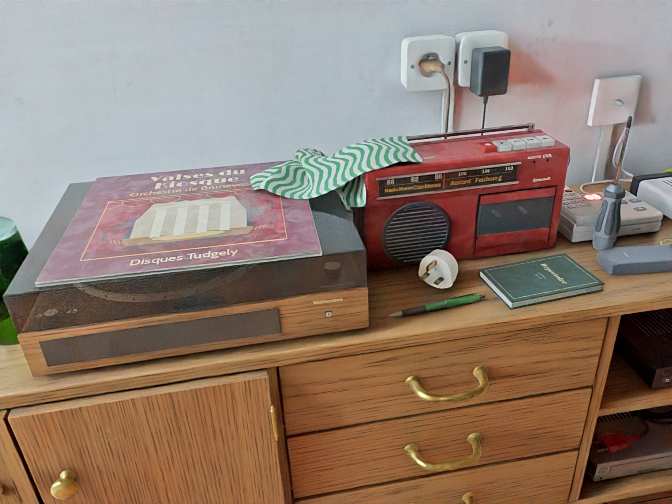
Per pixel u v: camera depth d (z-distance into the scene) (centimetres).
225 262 65.3
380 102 99.3
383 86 98.1
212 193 82.8
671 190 97.0
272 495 81.2
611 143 111.2
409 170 79.2
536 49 99.8
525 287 79.1
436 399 74.3
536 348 78.8
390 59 96.2
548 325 77.3
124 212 78.4
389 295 81.0
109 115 92.6
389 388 77.6
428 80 95.4
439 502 91.0
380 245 84.1
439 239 85.2
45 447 70.1
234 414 72.9
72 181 96.6
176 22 87.9
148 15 86.8
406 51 92.6
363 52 94.9
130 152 96.0
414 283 83.5
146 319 66.6
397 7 92.5
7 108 89.6
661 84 107.1
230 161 99.6
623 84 104.3
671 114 110.5
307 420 77.8
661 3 99.9
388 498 88.4
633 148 112.6
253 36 90.7
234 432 74.3
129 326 66.7
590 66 103.0
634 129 110.6
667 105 109.4
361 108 99.3
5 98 88.9
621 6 98.9
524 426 86.0
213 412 72.1
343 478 84.5
